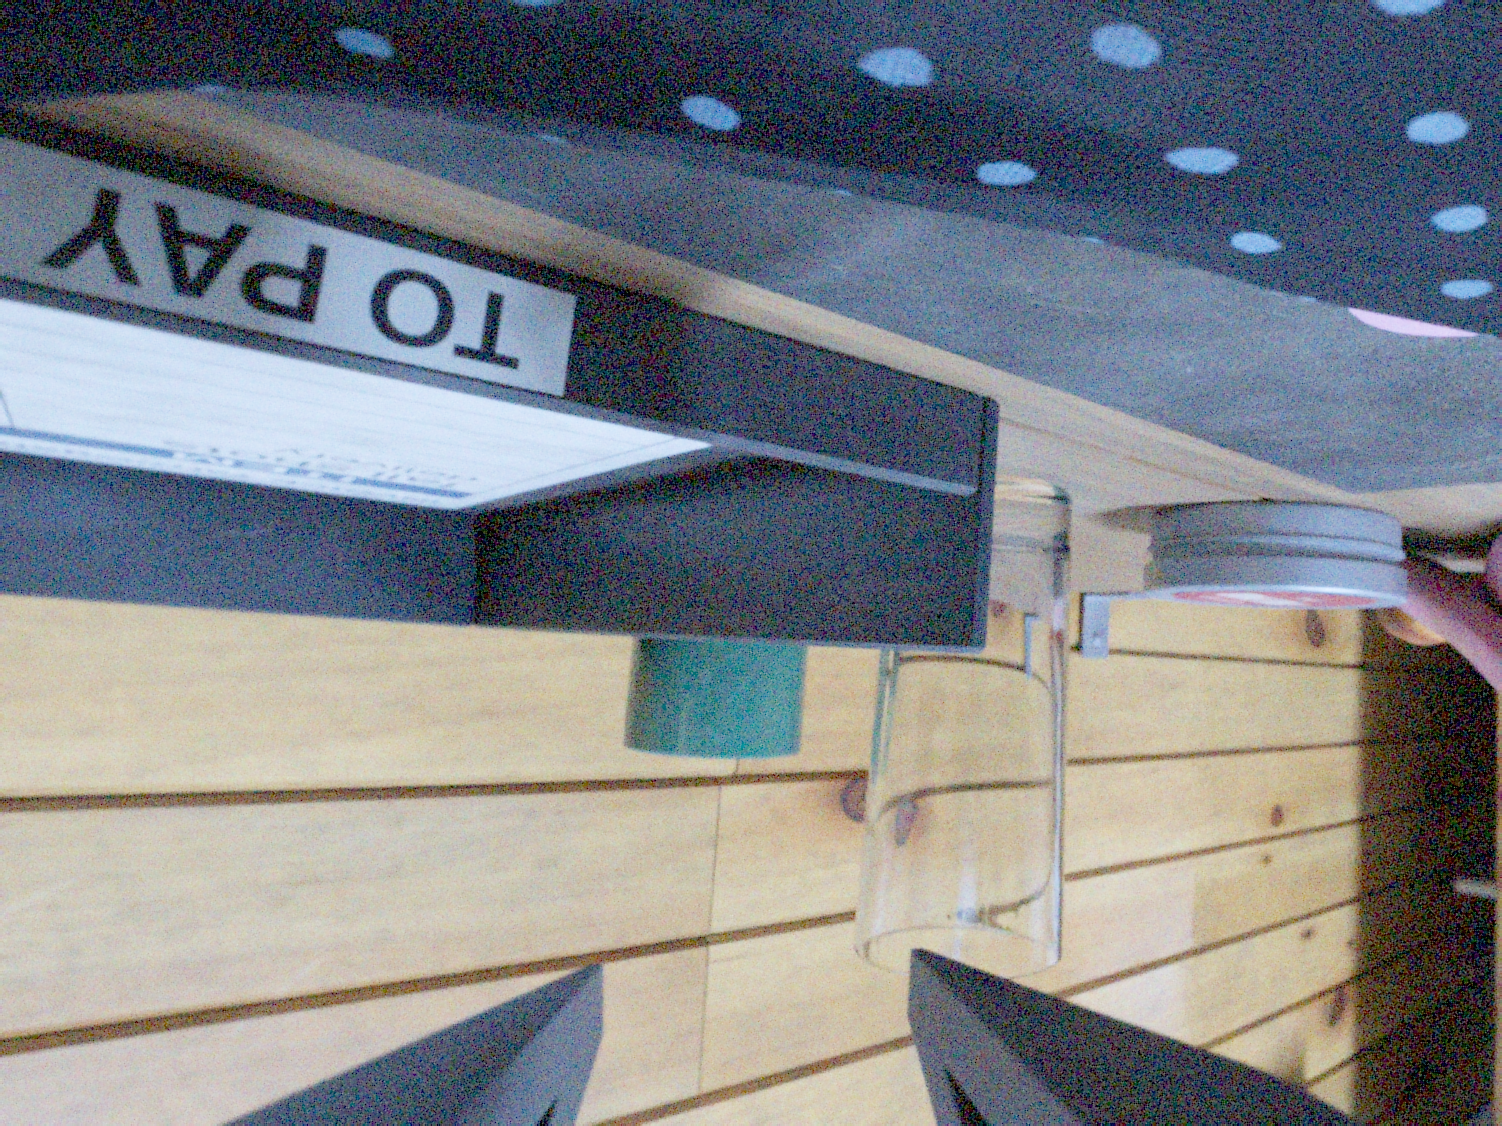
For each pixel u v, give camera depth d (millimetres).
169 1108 364
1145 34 83
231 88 98
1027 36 86
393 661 437
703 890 541
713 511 296
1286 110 94
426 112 106
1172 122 98
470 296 144
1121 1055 92
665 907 524
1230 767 938
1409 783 1239
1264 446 254
